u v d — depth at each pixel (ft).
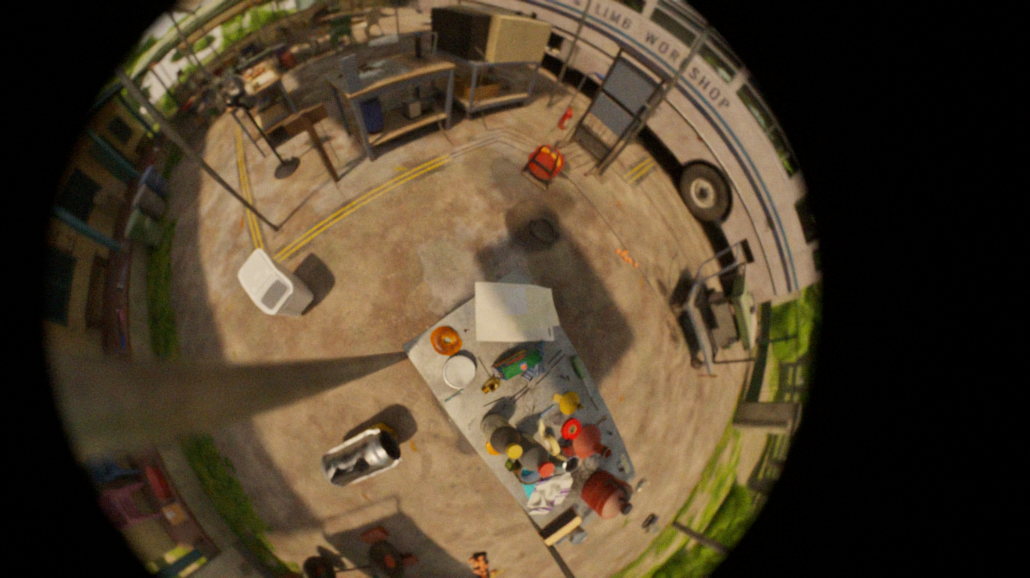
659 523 2.969
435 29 3.781
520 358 2.081
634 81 2.609
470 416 2.312
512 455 1.513
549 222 5.529
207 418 0.191
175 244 5.639
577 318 4.970
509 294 2.591
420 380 4.711
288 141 6.431
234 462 4.046
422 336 2.506
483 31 3.244
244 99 3.108
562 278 5.187
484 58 3.928
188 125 8.602
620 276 5.213
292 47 10.670
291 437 4.357
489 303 2.573
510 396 2.354
